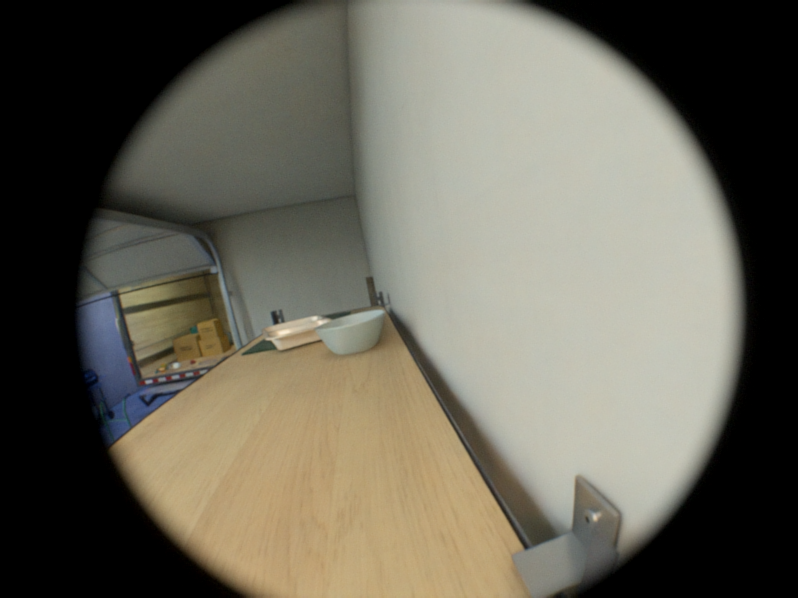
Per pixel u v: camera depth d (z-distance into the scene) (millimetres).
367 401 365
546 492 176
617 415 108
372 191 1008
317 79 1076
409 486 212
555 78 102
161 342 4981
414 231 434
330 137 1643
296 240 3082
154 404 5269
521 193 147
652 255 83
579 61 88
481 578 133
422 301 479
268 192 2443
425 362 574
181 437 329
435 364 474
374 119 619
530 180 137
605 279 104
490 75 146
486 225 195
